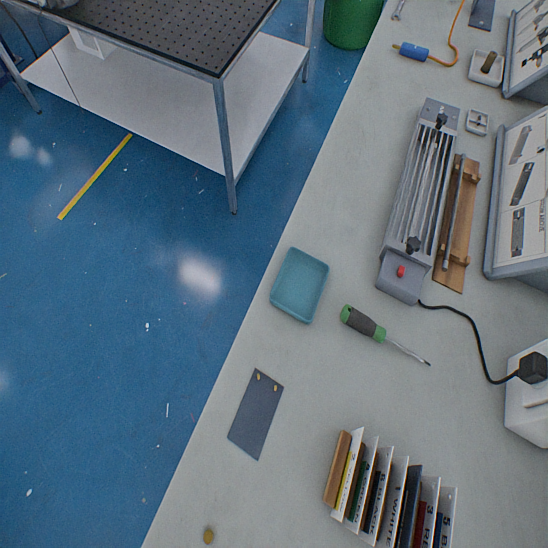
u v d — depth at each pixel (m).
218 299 1.627
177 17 1.383
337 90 2.379
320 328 0.643
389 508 0.473
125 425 1.367
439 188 0.799
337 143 0.881
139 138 2.170
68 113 2.296
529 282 0.675
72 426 1.368
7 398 1.422
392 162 0.847
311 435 0.556
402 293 0.645
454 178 0.813
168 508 0.511
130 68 2.137
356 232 0.747
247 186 1.965
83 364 1.486
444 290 0.678
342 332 0.639
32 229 1.838
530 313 0.652
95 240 1.798
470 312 0.655
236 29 1.334
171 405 1.401
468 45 1.088
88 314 1.598
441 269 0.681
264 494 0.518
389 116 0.929
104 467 1.298
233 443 0.552
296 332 0.640
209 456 0.543
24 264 1.733
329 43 2.661
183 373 1.462
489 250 0.693
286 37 2.710
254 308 0.664
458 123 0.912
